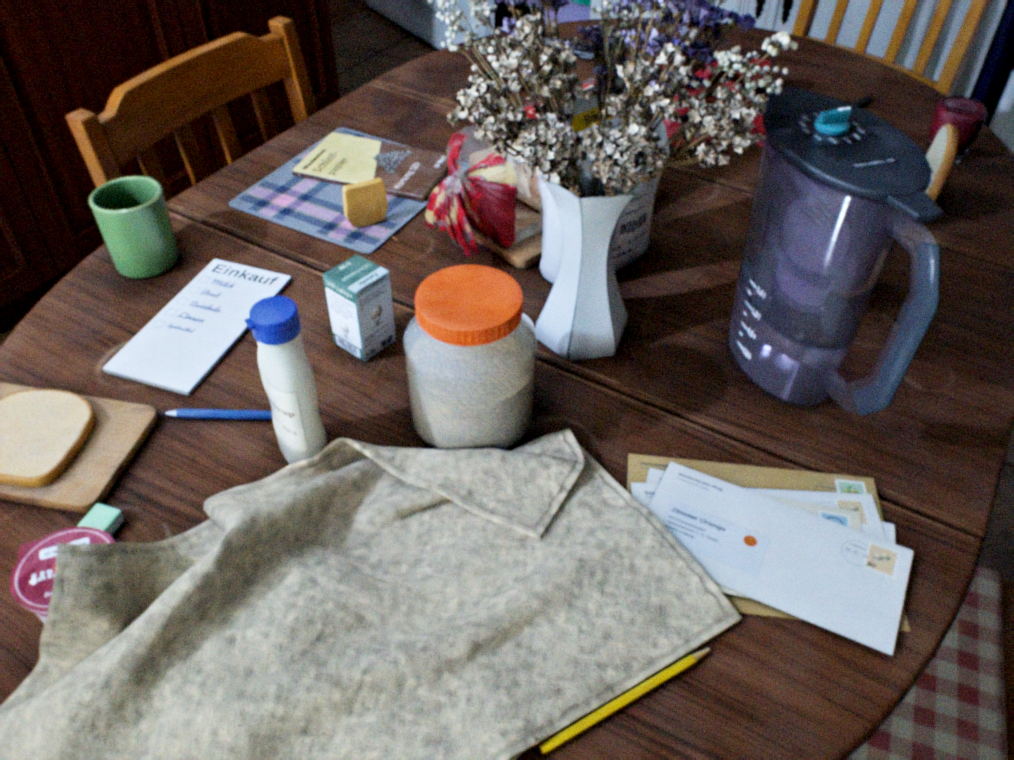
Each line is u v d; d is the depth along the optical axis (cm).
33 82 188.9
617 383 90.7
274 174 121.1
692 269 105.6
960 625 102.3
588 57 150.2
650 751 62.4
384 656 64.9
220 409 87.5
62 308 99.3
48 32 187.7
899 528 77.1
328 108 136.7
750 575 72.6
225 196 117.3
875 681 66.4
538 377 91.2
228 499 76.5
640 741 62.9
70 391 89.3
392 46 340.5
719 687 66.0
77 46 194.6
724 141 69.4
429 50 337.8
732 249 108.8
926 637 69.2
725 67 72.5
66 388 89.6
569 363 93.0
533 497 78.0
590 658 66.6
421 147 127.6
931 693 96.2
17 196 195.1
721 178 121.4
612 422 86.5
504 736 61.6
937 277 67.7
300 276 104.1
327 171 120.1
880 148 74.3
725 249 108.8
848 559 73.9
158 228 100.5
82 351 93.9
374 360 93.1
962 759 90.7
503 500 77.4
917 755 91.2
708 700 65.2
